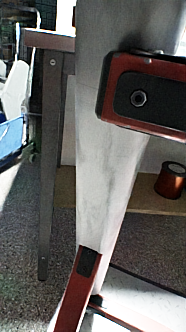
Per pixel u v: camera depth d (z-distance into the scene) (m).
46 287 0.843
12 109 1.279
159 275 0.963
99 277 0.326
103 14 0.085
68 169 1.254
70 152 1.293
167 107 0.077
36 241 1.023
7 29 5.578
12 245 0.984
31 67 1.254
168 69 0.073
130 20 0.083
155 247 1.099
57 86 0.455
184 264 1.033
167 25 0.082
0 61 1.343
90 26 0.090
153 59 0.075
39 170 1.544
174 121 0.078
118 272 0.745
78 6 0.090
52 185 0.600
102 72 0.083
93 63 0.100
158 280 0.940
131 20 0.082
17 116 1.341
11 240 1.007
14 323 0.721
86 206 0.192
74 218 1.186
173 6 0.077
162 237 1.166
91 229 0.219
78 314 0.263
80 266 0.258
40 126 2.264
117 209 0.181
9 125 1.224
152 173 1.363
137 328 0.378
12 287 0.822
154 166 1.388
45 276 0.844
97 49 0.095
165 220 1.287
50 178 0.586
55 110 0.483
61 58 0.427
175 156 1.355
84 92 0.114
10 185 1.351
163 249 1.095
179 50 0.431
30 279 0.861
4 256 0.930
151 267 0.994
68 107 1.142
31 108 2.731
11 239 1.011
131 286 0.707
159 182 1.164
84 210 0.199
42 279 0.854
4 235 1.025
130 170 0.145
